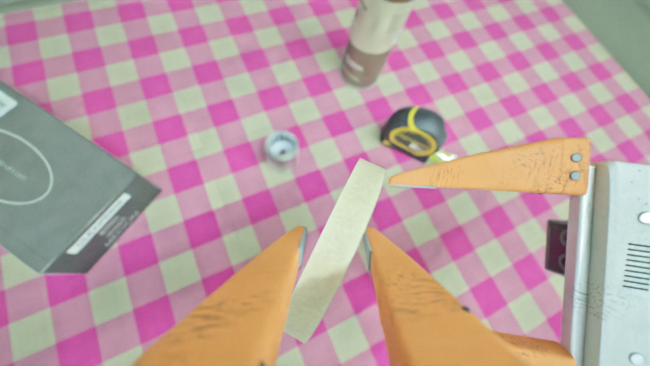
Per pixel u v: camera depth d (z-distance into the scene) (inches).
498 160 5.74
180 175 14.28
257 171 14.86
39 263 10.01
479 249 14.91
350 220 4.76
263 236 13.77
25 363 11.02
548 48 20.88
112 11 17.18
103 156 11.57
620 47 40.50
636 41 38.88
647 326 4.87
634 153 18.46
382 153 16.15
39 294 11.84
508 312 13.98
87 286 12.15
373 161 15.90
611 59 21.33
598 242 5.27
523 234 15.51
